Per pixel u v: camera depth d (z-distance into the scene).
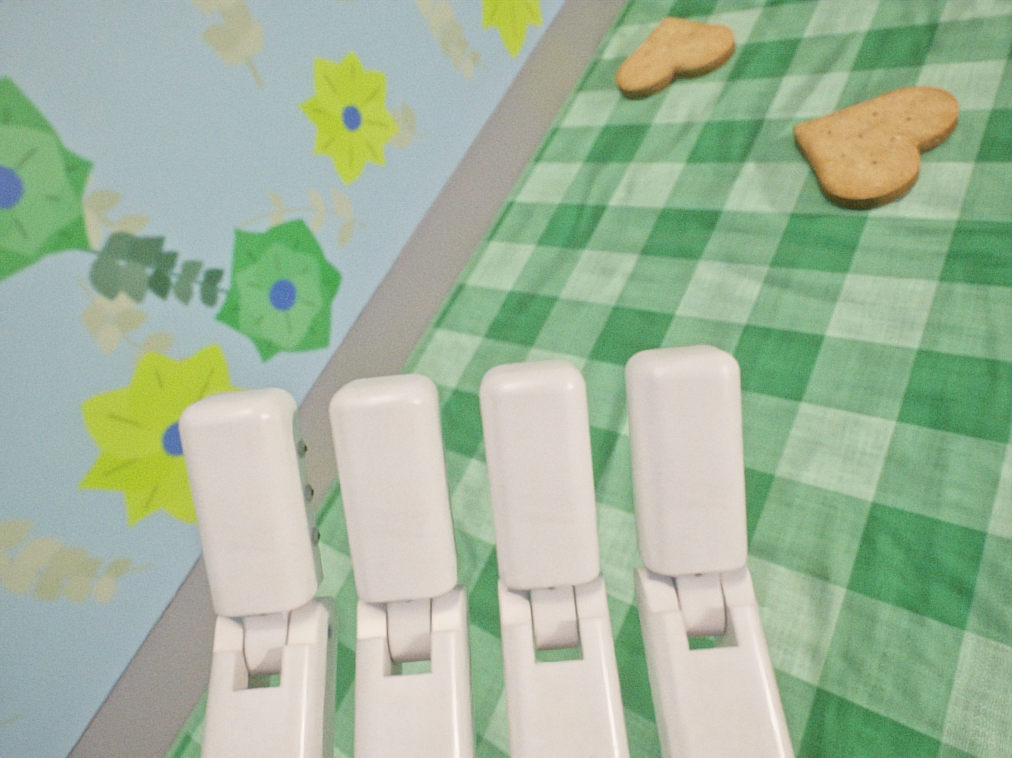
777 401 0.263
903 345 0.254
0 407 0.275
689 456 0.086
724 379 0.085
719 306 0.299
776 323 0.282
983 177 0.277
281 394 0.092
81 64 0.275
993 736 0.184
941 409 0.235
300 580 0.092
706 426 0.086
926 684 0.196
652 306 0.316
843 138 0.309
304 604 0.096
